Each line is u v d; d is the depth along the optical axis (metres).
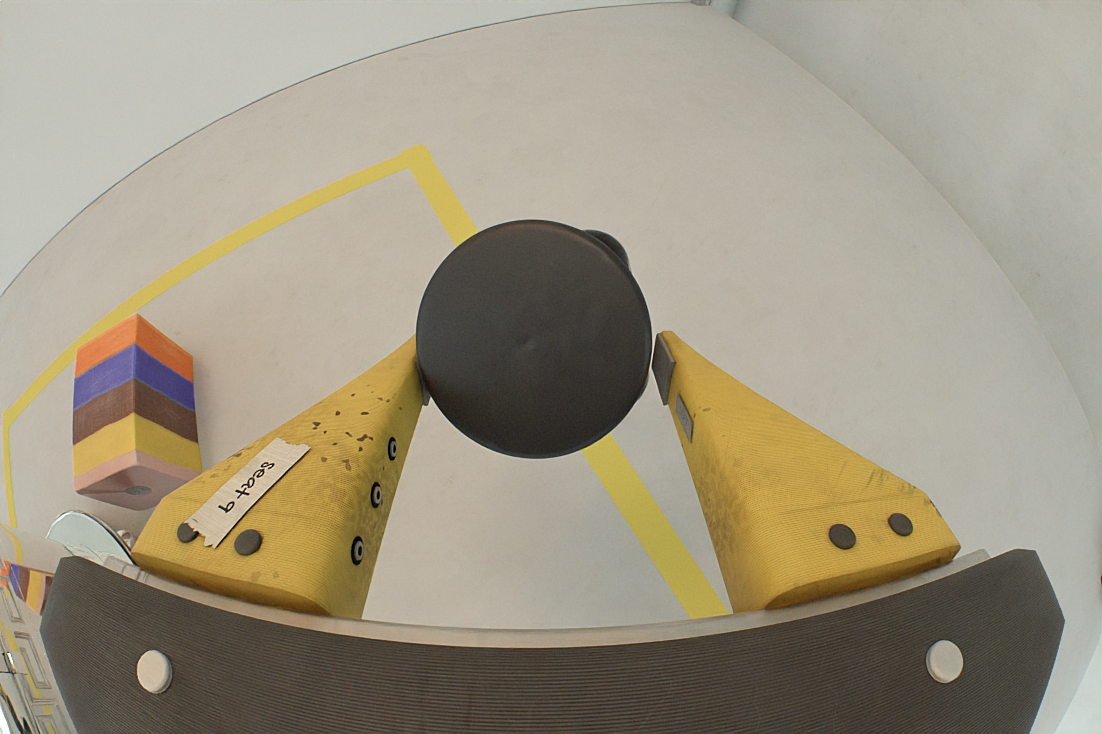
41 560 0.105
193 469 0.226
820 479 0.065
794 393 0.308
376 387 0.086
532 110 0.414
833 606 0.051
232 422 0.254
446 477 0.259
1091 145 0.290
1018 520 0.278
